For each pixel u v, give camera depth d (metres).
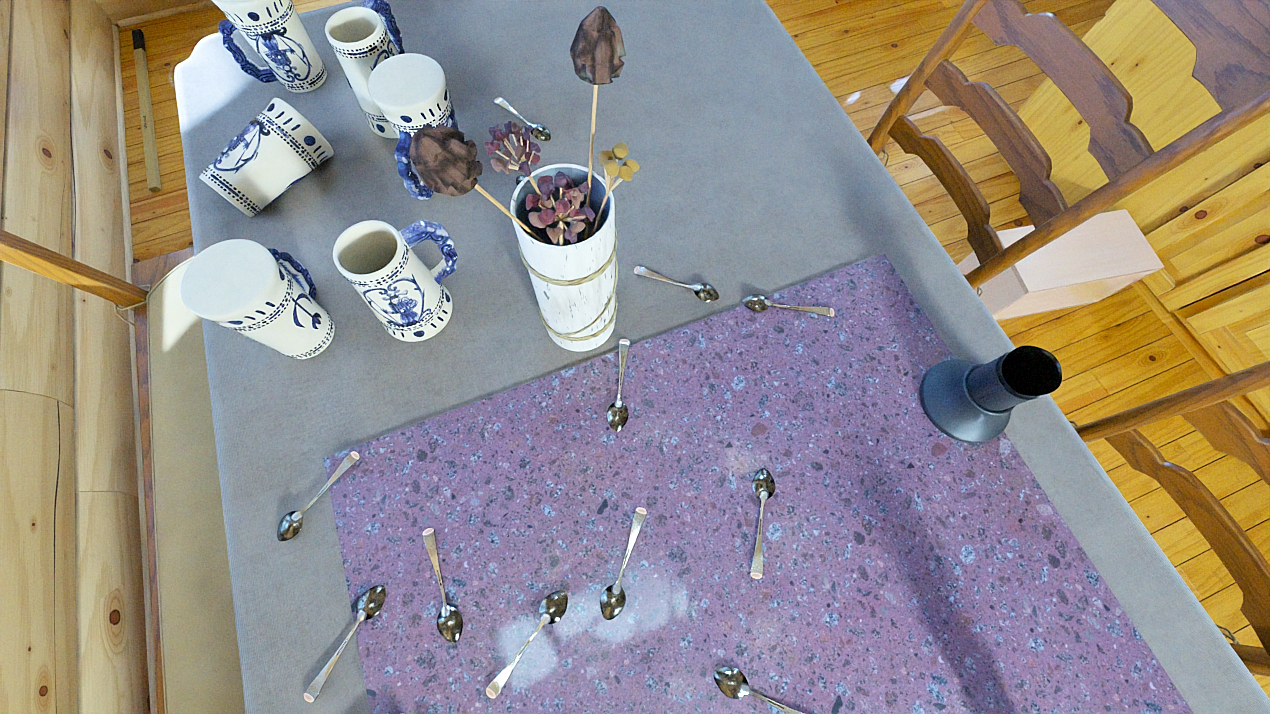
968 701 0.588
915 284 0.788
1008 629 0.616
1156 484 1.433
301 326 0.671
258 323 0.614
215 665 0.824
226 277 0.593
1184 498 0.826
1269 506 1.414
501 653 0.602
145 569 1.314
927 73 1.010
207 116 0.894
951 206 1.769
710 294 0.770
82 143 1.636
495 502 0.663
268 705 0.578
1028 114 1.707
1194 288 1.431
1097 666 0.602
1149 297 1.625
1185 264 1.433
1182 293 1.461
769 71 0.948
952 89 0.991
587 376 0.727
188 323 1.048
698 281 0.787
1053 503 0.672
